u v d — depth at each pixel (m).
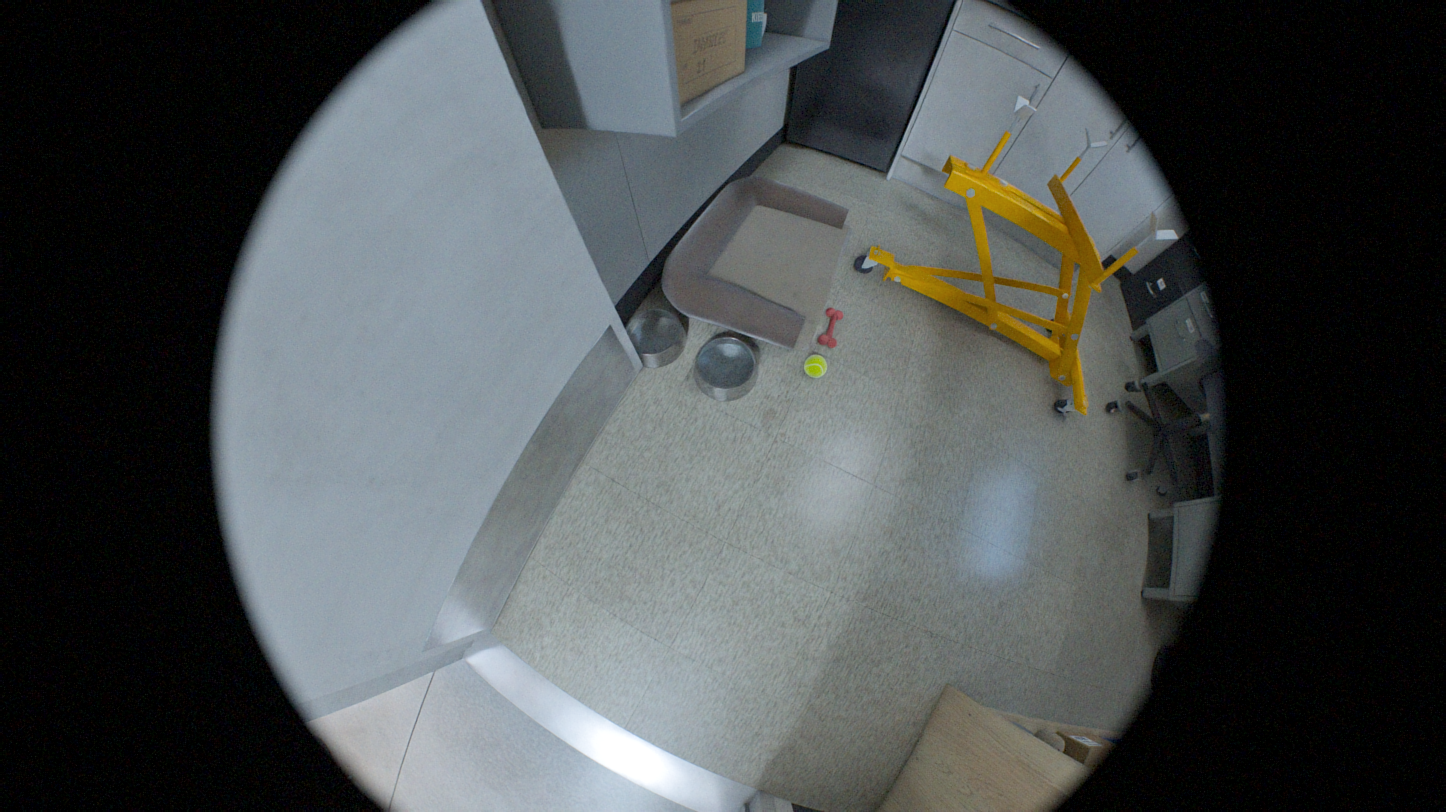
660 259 0.931
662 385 0.868
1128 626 0.555
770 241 0.956
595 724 0.581
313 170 0.104
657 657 0.647
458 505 0.431
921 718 0.565
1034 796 0.220
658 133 0.328
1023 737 0.321
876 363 0.884
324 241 0.140
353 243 0.165
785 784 0.527
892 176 1.233
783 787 0.524
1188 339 0.593
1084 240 0.433
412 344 0.269
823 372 0.825
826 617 0.672
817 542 0.731
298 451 0.175
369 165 0.143
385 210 0.177
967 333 0.925
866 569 0.705
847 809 0.488
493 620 0.639
